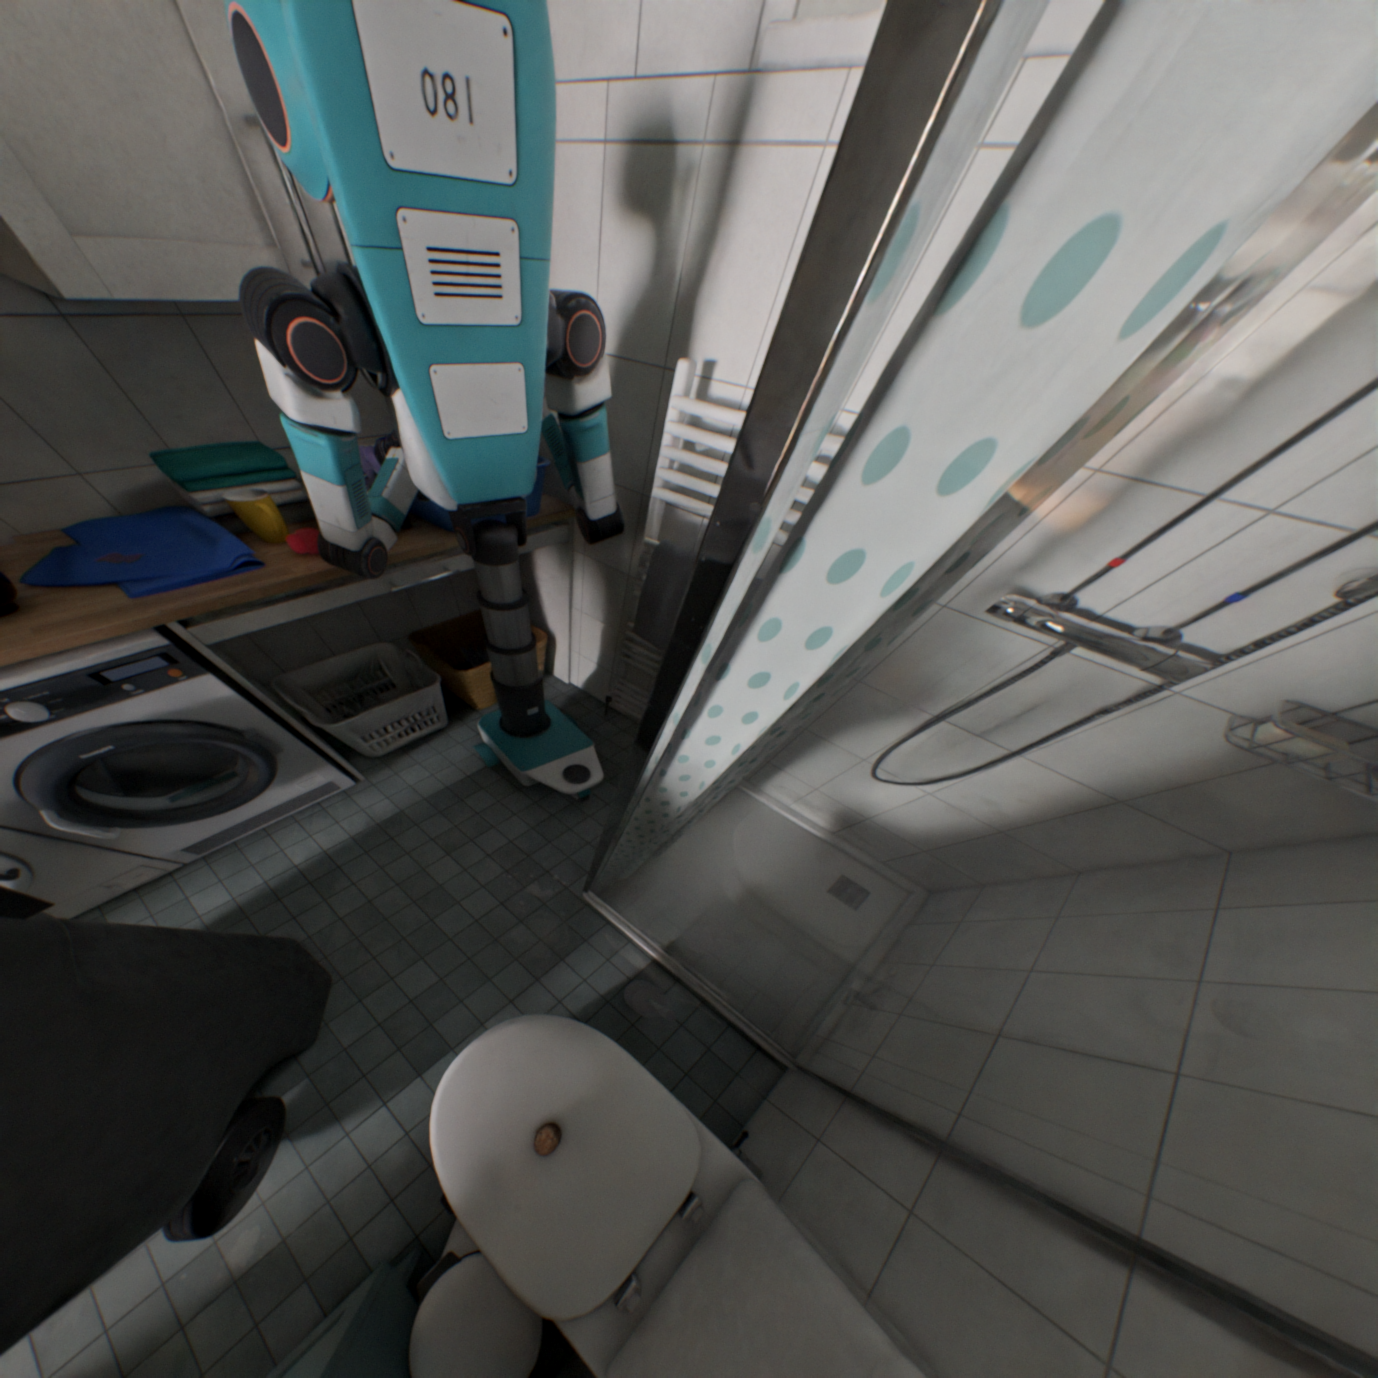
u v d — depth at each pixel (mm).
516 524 806
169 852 1216
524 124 398
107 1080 544
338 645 1559
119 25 457
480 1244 590
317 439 569
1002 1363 429
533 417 631
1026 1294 459
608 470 804
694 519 962
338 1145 945
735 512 146
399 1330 697
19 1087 453
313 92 339
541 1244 589
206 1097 704
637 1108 687
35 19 432
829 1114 863
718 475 857
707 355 726
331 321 471
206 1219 740
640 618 1180
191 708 926
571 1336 569
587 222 701
